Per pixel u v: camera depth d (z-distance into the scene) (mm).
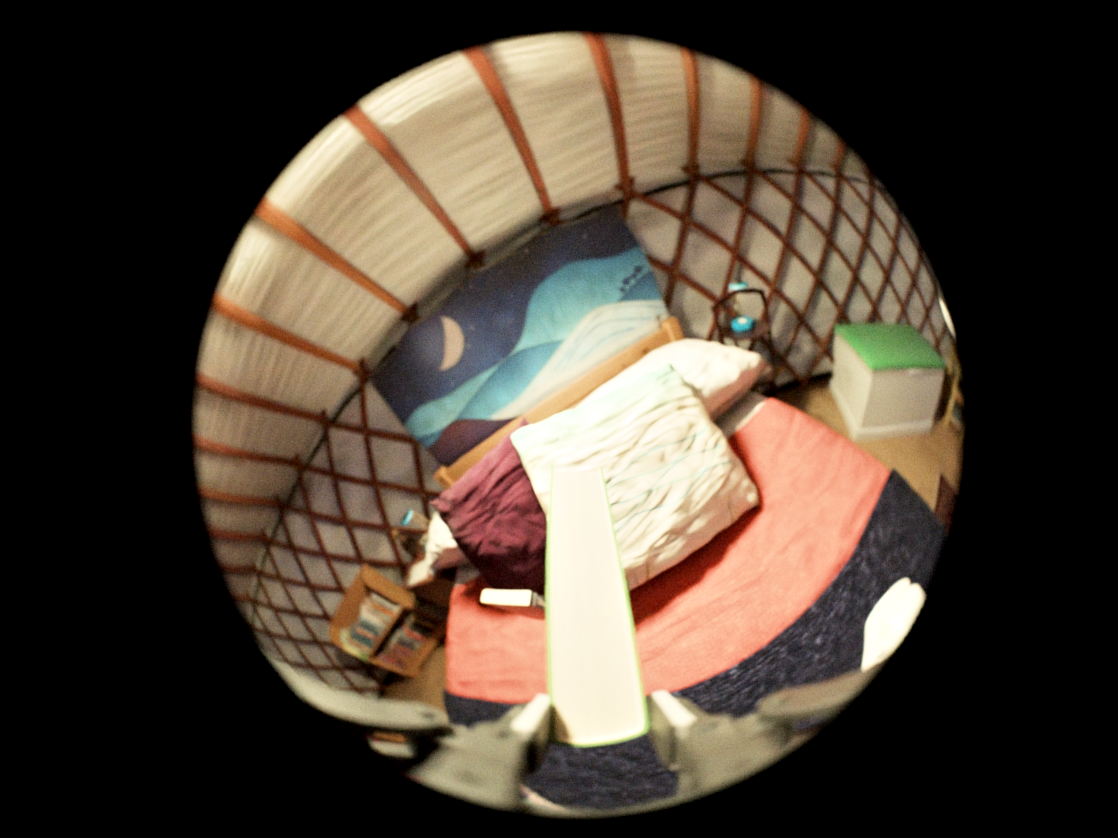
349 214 174
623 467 393
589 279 810
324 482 699
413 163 181
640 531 351
